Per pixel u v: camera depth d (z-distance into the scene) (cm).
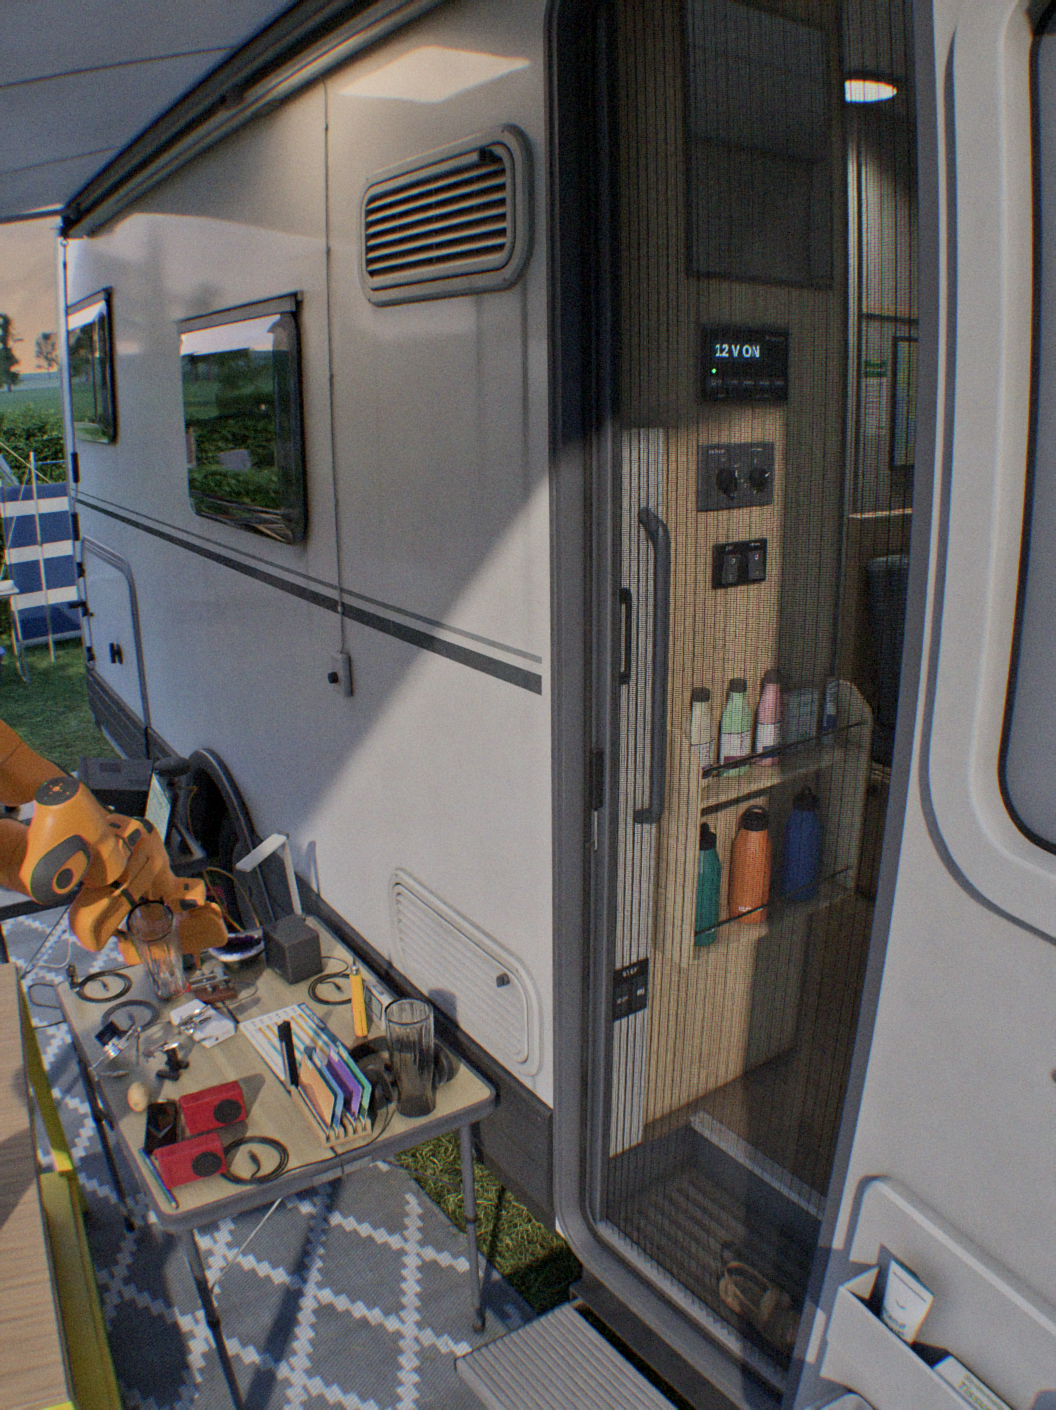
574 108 125.4
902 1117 96.0
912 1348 93.5
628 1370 165.9
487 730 168.3
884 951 96.4
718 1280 164.2
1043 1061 79.2
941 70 72.3
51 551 729.7
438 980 199.9
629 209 126.9
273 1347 193.4
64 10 134.3
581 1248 173.7
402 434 174.3
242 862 214.0
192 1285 208.6
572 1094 169.1
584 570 143.8
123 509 350.4
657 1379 186.8
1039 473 75.6
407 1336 198.2
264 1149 162.2
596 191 129.5
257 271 216.4
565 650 145.8
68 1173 221.0
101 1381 165.5
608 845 155.0
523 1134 180.7
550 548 143.7
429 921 197.2
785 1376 141.9
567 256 130.6
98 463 375.8
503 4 129.7
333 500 199.9
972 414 76.1
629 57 132.7
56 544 730.6
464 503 161.8
